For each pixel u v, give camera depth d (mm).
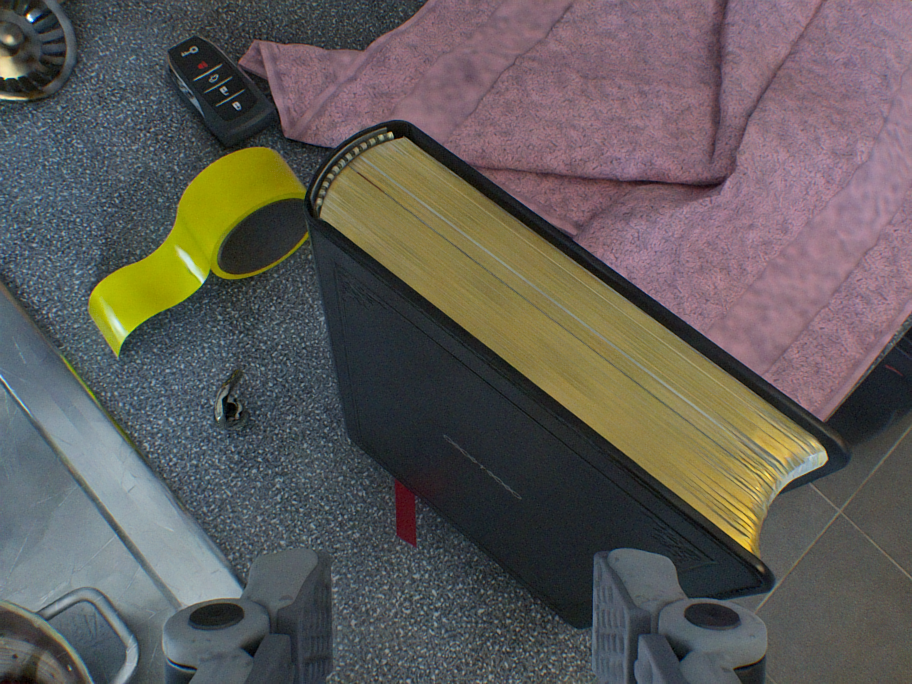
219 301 467
